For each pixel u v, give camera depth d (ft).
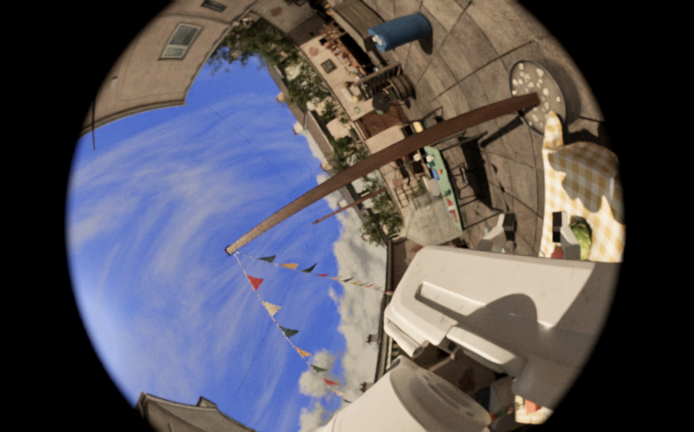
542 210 2.506
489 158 4.868
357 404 0.180
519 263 0.195
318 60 15.167
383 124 18.262
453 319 0.247
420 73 6.262
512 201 4.234
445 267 0.361
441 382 0.199
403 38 3.092
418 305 0.344
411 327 0.321
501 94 2.245
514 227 0.298
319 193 2.526
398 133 18.410
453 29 1.809
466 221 12.273
